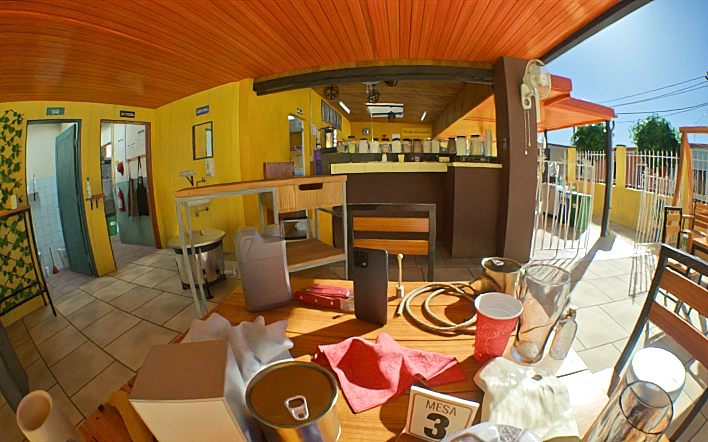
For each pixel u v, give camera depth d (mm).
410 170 3066
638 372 121
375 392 334
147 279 2277
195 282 1956
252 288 545
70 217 1965
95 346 1045
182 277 1966
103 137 3313
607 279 1869
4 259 668
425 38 2000
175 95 2729
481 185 2685
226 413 165
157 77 1999
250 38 1786
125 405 194
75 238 2026
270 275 563
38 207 1710
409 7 1489
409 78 2680
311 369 291
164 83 2223
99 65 1204
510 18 1403
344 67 2716
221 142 2990
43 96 958
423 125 9362
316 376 280
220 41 1705
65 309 1300
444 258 2913
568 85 2254
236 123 2909
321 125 5923
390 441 249
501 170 2615
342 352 407
